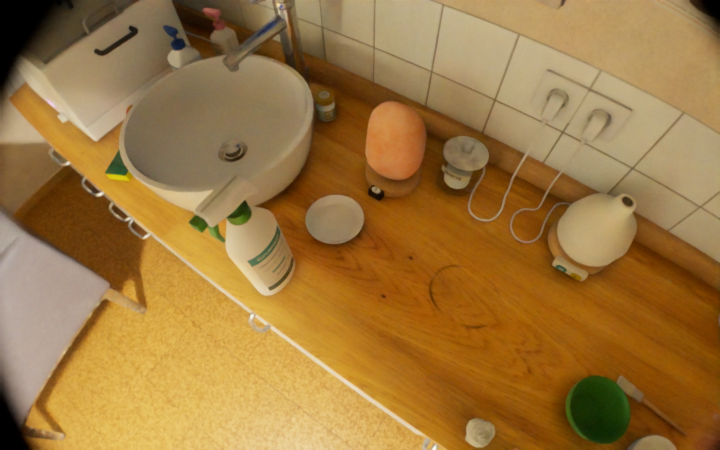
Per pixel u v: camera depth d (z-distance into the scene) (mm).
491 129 767
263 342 1468
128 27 732
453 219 744
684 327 641
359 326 633
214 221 414
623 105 555
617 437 508
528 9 533
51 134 845
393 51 754
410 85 802
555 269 695
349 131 854
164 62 864
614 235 586
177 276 1594
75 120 772
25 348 961
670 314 654
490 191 781
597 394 574
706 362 607
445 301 659
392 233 725
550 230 720
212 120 829
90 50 686
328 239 709
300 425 1324
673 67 464
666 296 672
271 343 1467
